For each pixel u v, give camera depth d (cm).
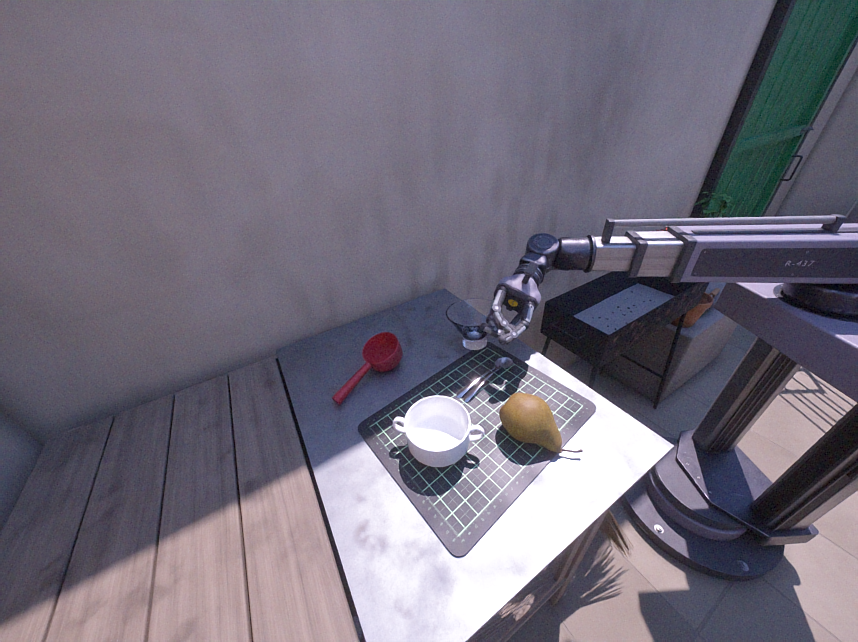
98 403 64.9
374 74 63.9
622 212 134.7
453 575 38.1
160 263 59.7
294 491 46.7
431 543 41.1
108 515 45.7
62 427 63.5
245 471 49.9
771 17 125.9
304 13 54.4
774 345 68.9
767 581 95.9
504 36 74.2
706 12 106.0
